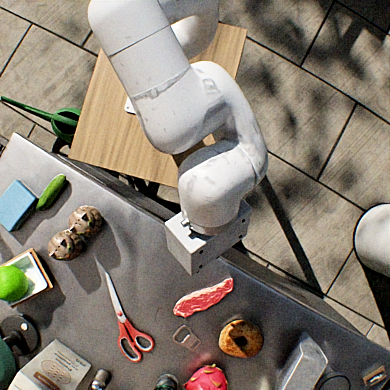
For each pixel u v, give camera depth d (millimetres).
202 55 956
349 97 1739
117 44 418
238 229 602
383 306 1669
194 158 487
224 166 475
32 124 1872
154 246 888
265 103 1774
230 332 827
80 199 909
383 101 1720
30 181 923
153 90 433
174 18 507
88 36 1871
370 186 1709
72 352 885
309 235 1725
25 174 925
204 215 501
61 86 1869
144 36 413
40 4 1905
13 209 886
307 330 845
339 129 1735
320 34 1765
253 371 851
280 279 1417
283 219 1740
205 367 830
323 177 1734
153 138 463
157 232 889
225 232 575
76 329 895
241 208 581
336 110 1740
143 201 1382
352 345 831
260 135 498
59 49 1881
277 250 1736
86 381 886
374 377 802
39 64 1887
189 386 800
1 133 1886
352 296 1689
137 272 888
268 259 1738
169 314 877
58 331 899
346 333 834
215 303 868
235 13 1808
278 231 1740
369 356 824
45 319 903
